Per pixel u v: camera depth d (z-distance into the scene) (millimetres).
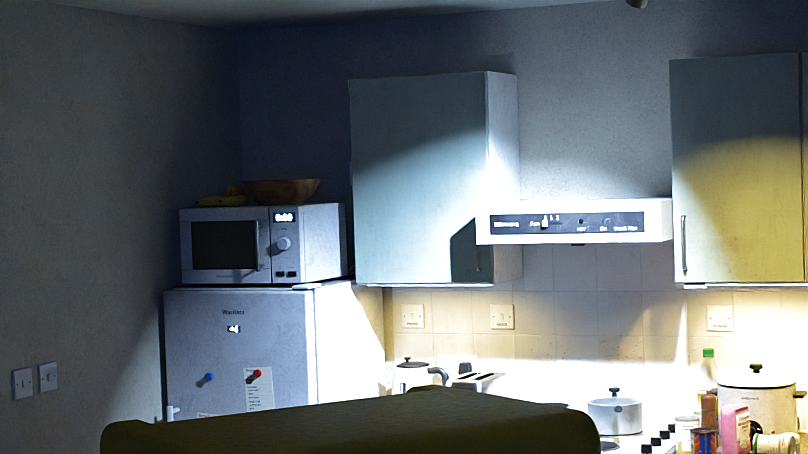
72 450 4517
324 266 4976
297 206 4814
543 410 2959
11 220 4266
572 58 4994
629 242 4942
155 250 4963
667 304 4902
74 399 4531
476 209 4669
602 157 4970
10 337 4253
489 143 4810
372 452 2676
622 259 4955
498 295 5136
